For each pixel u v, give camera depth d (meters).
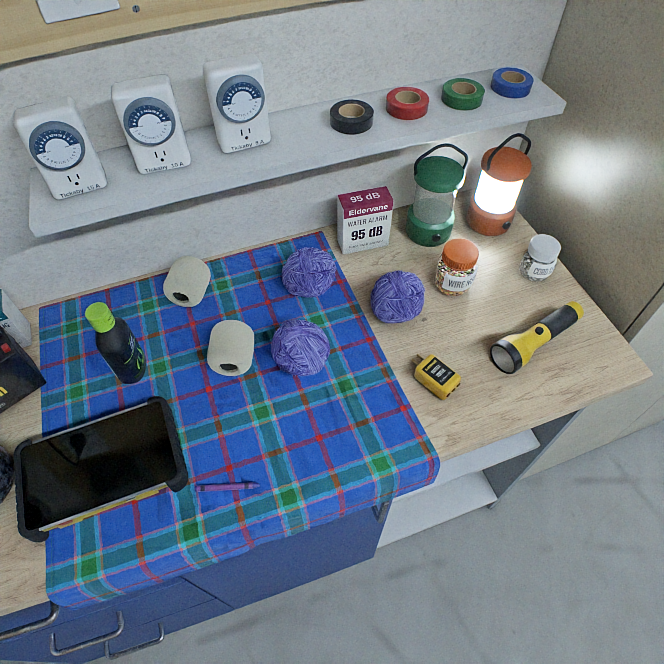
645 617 1.338
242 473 0.690
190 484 0.682
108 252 0.843
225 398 0.757
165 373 0.785
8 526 0.650
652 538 1.461
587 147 0.810
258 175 0.671
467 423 0.728
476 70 0.806
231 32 0.634
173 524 0.650
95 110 0.651
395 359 0.794
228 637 1.339
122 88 0.571
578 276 0.926
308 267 0.810
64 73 0.602
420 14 0.699
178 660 1.307
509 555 1.449
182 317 0.848
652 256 0.750
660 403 1.373
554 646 1.308
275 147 0.691
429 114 0.733
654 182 0.707
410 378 0.773
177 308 0.859
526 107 0.743
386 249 0.932
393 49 0.729
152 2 0.560
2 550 0.632
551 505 1.529
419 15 0.700
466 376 0.773
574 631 1.327
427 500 1.443
